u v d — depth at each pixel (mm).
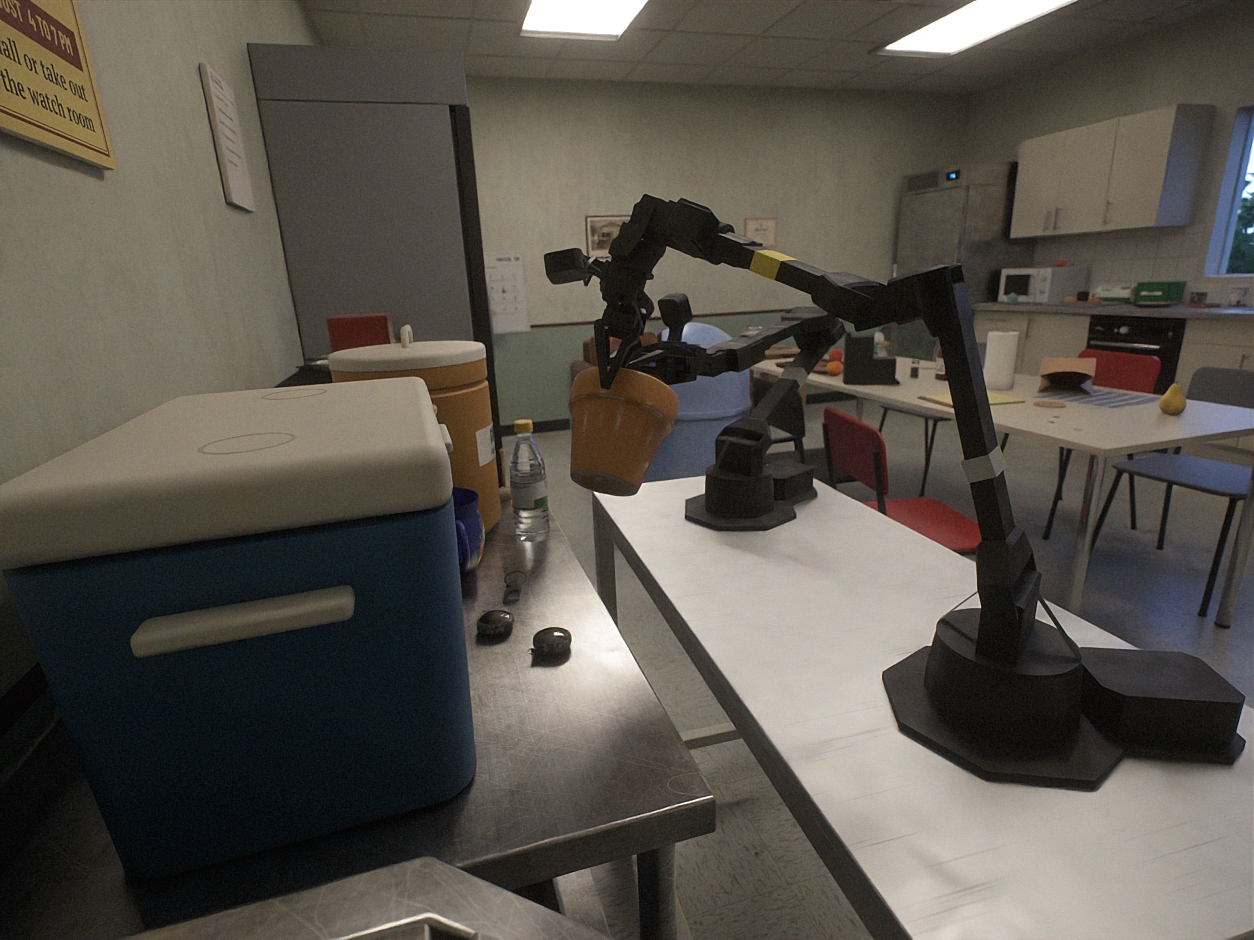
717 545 1091
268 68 1914
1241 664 2040
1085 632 790
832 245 5889
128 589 449
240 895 504
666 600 932
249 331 1544
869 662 750
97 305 839
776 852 1454
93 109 856
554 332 5392
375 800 558
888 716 659
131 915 492
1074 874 481
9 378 647
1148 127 4220
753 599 906
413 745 554
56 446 712
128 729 476
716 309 5738
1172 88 4353
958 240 5234
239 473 456
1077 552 1951
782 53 4555
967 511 3389
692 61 4638
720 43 4301
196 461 477
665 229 724
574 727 675
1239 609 2352
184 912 492
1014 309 5010
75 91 814
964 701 619
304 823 543
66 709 465
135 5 1092
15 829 554
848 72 5048
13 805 555
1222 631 2221
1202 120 4136
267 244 1844
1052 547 2923
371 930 302
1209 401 2570
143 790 492
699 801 575
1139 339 4184
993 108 5681
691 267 5574
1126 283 4782
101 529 434
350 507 481
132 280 951
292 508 468
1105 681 612
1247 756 586
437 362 1057
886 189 5893
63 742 633
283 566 477
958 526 2046
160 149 1123
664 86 5125
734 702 720
